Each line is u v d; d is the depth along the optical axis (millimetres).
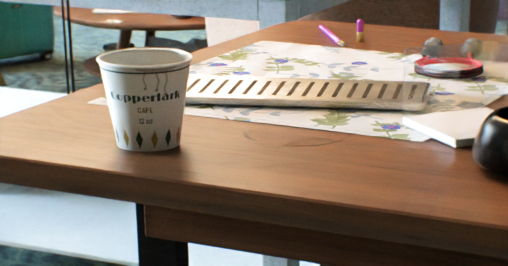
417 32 1975
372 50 1857
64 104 1583
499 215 1186
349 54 1830
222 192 1274
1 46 5243
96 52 5595
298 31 1991
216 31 3743
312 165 1337
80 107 1569
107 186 1333
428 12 3505
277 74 1719
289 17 2323
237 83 1624
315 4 2402
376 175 1303
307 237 1370
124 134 1388
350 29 2002
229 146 1405
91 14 4381
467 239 1178
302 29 2005
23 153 1388
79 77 5158
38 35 5355
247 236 1402
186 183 1290
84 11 4434
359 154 1372
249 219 1289
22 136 1450
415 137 1428
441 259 1310
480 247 1182
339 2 2487
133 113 1370
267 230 1388
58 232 2862
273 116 1516
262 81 1634
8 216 2965
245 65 1771
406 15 3479
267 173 1312
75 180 1347
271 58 1810
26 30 5307
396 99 1542
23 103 3297
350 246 1351
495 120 1290
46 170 1360
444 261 1310
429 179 1289
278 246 1389
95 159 1364
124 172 1320
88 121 1508
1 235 2847
